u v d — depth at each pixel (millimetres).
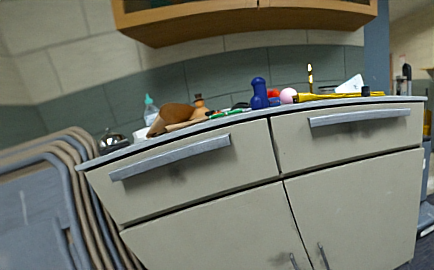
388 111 529
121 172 194
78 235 144
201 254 390
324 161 519
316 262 647
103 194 186
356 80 685
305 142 466
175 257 341
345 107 487
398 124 608
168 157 257
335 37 809
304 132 454
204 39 486
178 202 319
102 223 215
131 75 348
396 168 679
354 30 815
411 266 1052
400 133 628
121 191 216
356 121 523
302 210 537
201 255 390
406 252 958
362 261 789
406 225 855
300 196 516
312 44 768
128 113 392
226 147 355
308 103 429
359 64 947
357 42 880
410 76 967
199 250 383
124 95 356
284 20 565
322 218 588
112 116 346
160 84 446
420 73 3142
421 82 3201
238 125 354
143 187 252
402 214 805
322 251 586
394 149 664
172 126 282
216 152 345
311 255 621
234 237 439
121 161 203
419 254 1134
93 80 247
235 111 416
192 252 371
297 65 779
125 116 387
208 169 345
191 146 283
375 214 714
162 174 277
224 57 574
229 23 449
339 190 584
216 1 327
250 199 434
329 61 854
